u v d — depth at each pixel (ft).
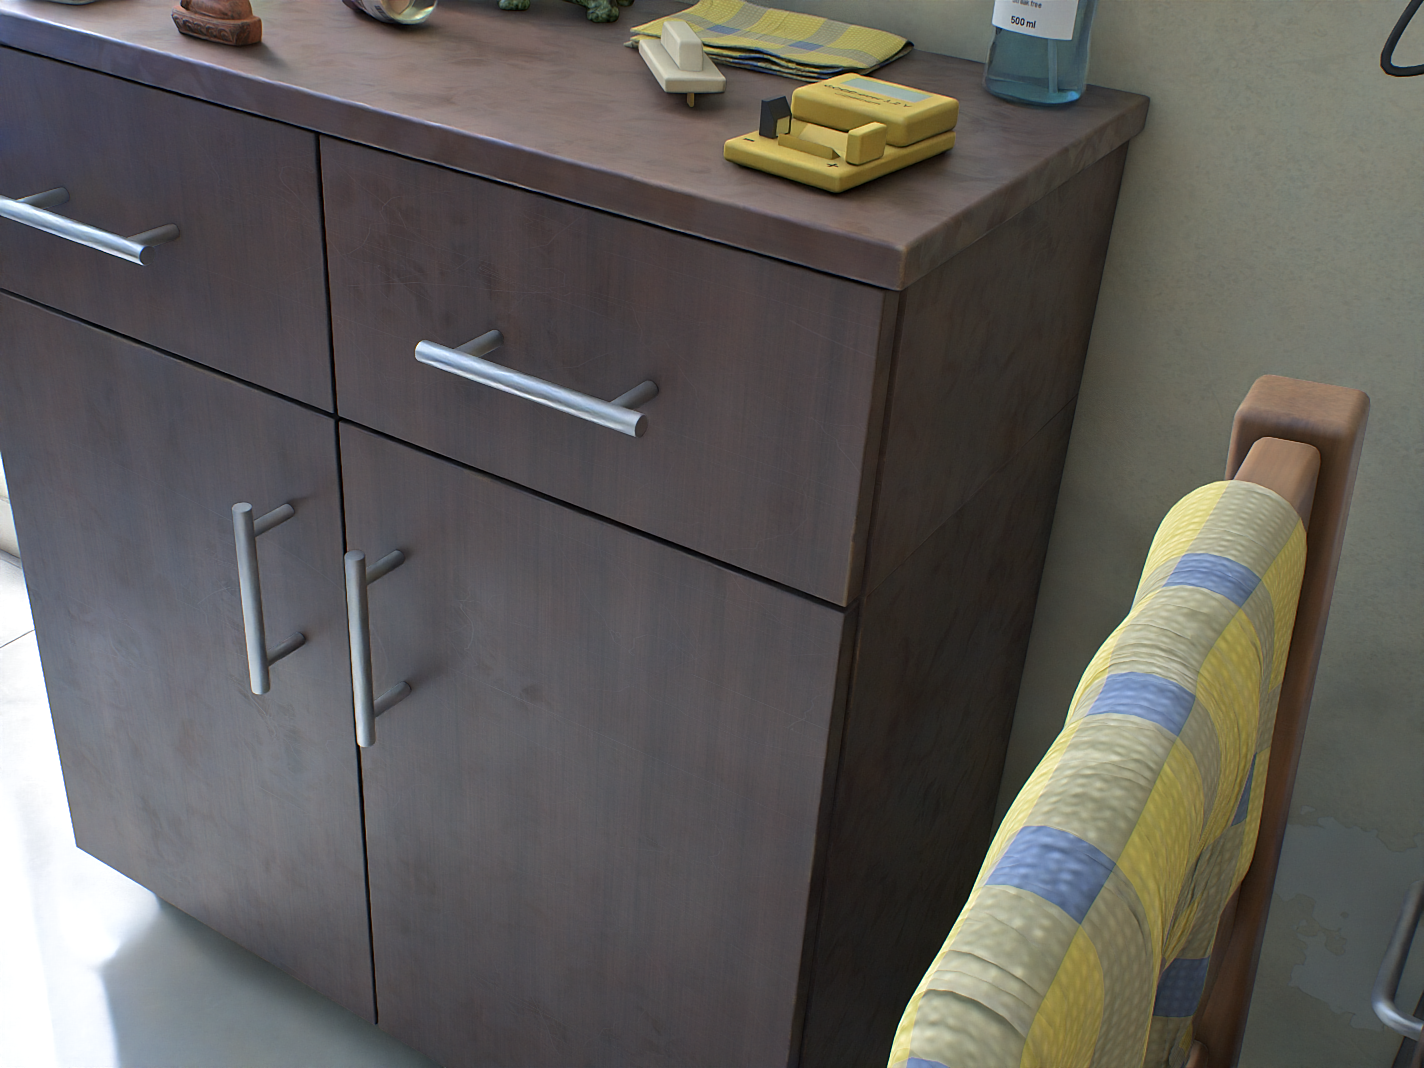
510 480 2.892
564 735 3.104
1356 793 3.486
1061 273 3.017
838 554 2.551
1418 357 3.033
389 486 3.079
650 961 3.253
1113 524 3.536
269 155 2.879
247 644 3.313
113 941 4.469
